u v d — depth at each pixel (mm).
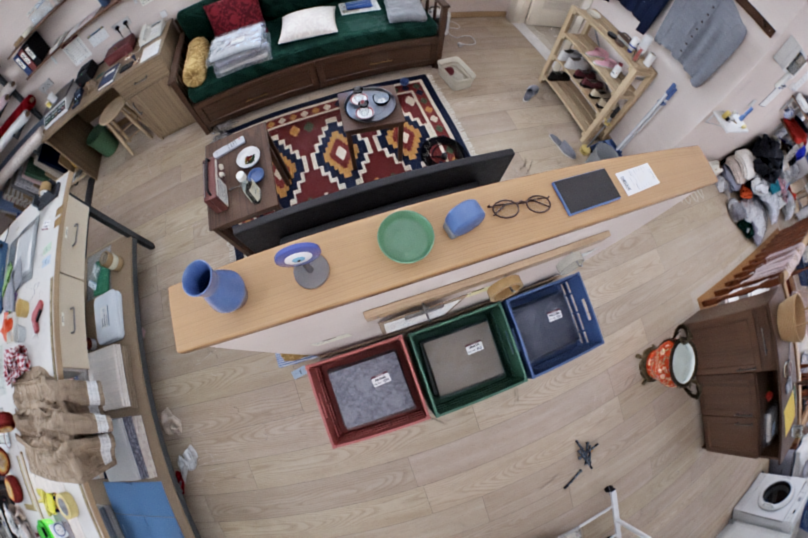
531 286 1658
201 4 1401
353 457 1510
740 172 1735
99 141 1822
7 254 862
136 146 2048
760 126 1273
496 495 1442
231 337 488
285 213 696
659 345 1469
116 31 1279
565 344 1524
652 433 1479
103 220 1297
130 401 1259
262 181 1314
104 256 1406
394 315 955
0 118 999
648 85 1358
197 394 1579
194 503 1400
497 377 1598
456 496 1448
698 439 1429
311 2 1747
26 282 820
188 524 1154
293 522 1403
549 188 549
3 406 658
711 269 1752
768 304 858
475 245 520
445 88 2100
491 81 2131
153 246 1785
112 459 840
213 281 387
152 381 1588
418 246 512
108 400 1187
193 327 487
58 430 635
